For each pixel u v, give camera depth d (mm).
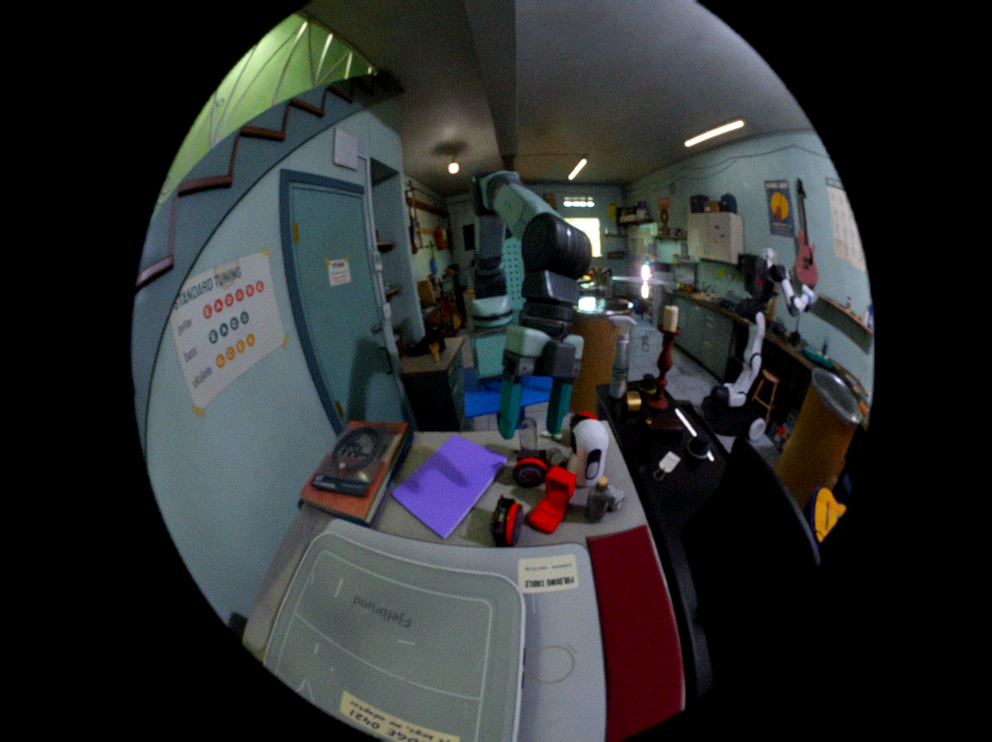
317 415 688
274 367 504
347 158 752
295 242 571
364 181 951
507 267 935
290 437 535
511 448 558
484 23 378
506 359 300
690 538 255
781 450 862
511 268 939
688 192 2435
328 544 235
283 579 175
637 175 3674
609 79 1042
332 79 898
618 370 657
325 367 761
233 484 251
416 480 471
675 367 2507
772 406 1158
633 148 2431
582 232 268
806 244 547
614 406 660
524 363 266
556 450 488
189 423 142
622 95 1233
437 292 3766
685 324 2649
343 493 388
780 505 107
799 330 901
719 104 654
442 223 4622
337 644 89
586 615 179
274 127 271
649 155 2538
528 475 431
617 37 506
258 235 392
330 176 686
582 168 3698
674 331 515
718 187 1740
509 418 283
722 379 1919
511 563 274
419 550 294
